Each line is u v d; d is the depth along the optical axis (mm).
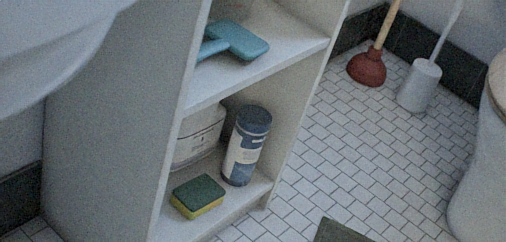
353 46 2098
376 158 1675
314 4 1134
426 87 1844
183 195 1215
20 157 1091
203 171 1329
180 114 864
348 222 1459
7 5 327
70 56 443
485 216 1420
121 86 903
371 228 1464
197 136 1275
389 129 1796
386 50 2159
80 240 1159
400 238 1464
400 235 1472
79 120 1007
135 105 899
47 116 1069
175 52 806
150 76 855
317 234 1396
